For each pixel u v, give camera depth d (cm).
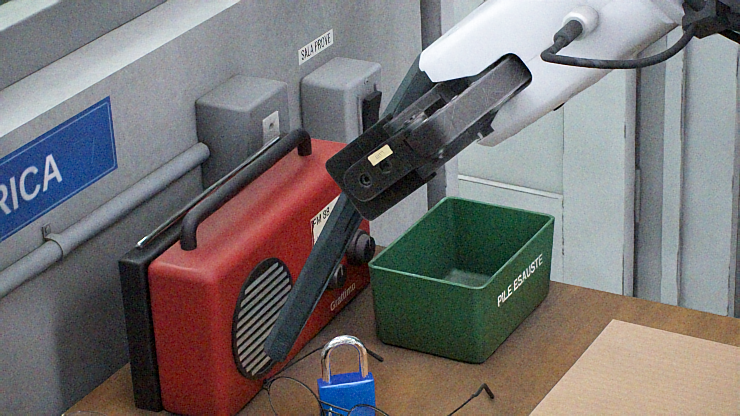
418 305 143.7
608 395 138.4
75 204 140.9
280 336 86.3
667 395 138.1
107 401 141.5
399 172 77.1
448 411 138.0
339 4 171.0
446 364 144.2
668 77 282.5
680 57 280.2
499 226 153.7
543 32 72.2
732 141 282.9
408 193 78.2
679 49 69.6
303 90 166.9
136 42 148.1
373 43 178.1
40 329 139.8
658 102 286.4
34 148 135.3
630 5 70.8
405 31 183.5
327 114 166.7
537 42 72.5
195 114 153.2
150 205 149.7
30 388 139.9
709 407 136.3
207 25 152.5
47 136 136.4
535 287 150.1
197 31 151.4
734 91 279.4
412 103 77.1
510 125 74.5
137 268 134.5
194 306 133.6
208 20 152.5
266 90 153.7
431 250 153.6
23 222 135.7
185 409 138.1
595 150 290.1
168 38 148.6
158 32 150.0
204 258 134.5
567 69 72.5
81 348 144.8
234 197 143.8
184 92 151.2
